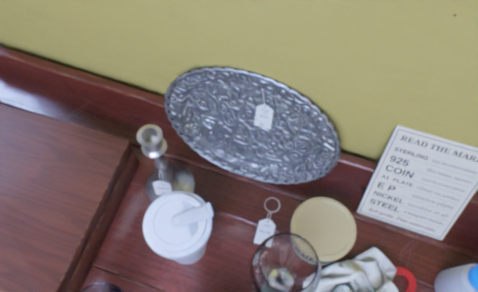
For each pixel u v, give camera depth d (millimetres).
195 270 755
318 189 813
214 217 792
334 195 808
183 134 805
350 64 589
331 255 703
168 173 744
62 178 731
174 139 856
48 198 717
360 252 767
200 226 637
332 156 737
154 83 816
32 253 682
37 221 702
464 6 459
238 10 572
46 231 696
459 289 677
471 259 762
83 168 738
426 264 759
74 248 685
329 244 711
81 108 884
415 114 637
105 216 752
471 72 533
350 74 607
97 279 751
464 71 535
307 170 774
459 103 587
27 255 681
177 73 757
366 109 664
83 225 699
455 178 695
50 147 754
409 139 678
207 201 804
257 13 565
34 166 740
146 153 661
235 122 764
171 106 770
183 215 642
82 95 879
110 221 779
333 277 727
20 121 775
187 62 717
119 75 835
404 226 781
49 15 738
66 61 859
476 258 758
